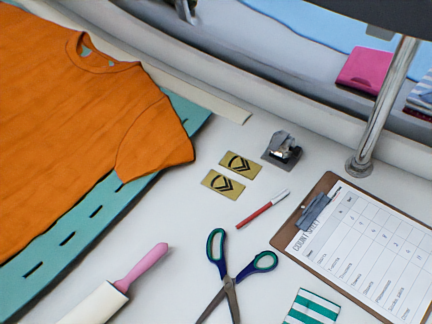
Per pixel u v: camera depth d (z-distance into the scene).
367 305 0.570
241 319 0.561
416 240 0.626
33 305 0.574
